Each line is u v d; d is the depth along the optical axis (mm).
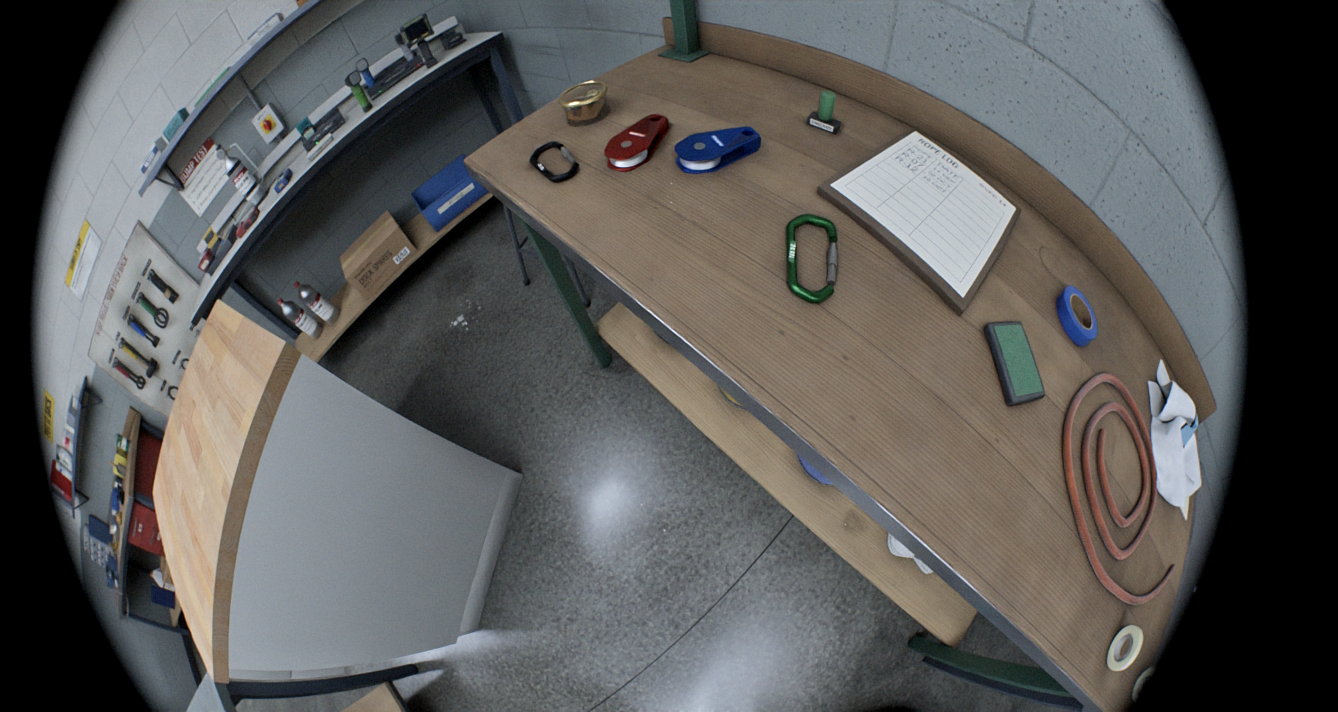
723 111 542
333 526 472
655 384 1059
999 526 192
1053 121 247
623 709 744
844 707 619
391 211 1701
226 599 209
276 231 1216
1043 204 328
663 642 848
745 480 1060
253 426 334
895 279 336
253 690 223
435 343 1540
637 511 1067
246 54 569
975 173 384
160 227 611
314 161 936
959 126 394
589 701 766
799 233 386
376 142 1427
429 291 1723
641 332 1154
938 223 348
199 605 169
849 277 347
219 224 895
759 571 913
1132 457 137
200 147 665
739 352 328
